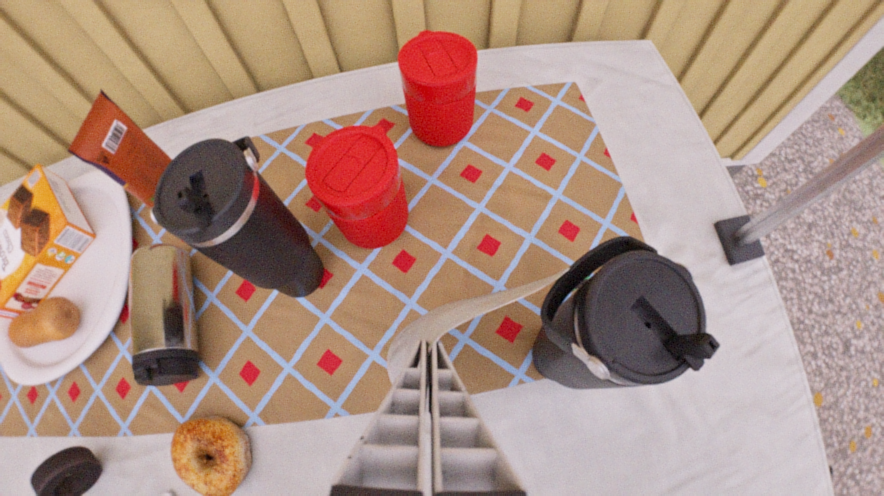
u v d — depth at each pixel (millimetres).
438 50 385
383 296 417
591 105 510
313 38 537
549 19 592
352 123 502
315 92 527
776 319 394
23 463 332
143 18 426
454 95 387
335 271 428
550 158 476
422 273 426
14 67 398
